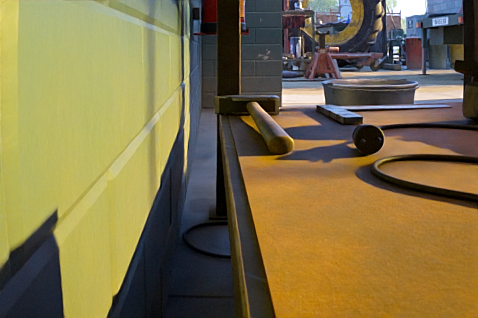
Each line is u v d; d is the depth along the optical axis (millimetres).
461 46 6737
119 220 276
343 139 598
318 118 792
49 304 149
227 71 943
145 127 418
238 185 419
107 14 256
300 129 688
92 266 211
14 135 132
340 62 6894
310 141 595
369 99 1127
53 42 166
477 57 899
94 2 237
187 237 830
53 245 161
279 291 212
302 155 517
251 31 2742
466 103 667
